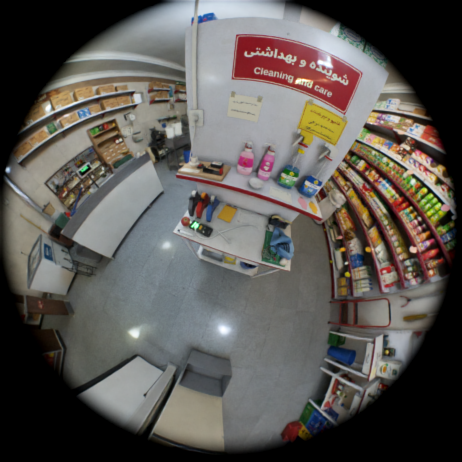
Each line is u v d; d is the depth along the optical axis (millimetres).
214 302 1137
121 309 829
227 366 586
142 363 436
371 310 476
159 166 2908
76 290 649
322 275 1367
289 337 859
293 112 252
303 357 638
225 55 120
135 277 1143
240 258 672
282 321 1003
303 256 1569
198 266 1384
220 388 387
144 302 983
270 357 712
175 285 1197
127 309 859
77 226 567
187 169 488
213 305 1114
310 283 1300
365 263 886
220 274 1351
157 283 1168
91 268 985
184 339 815
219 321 1003
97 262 1082
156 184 1829
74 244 1077
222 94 266
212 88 248
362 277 762
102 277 982
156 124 2512
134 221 1550
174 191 2200
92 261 1057
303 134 276
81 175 525
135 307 910
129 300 939
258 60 121
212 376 542
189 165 515
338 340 641
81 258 997
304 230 1890
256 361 690
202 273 1336
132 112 1498
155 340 726
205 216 768
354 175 1199
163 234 1596
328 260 1530
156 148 2860
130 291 1013
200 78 210
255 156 479
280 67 124
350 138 206
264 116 308
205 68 171
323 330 833
